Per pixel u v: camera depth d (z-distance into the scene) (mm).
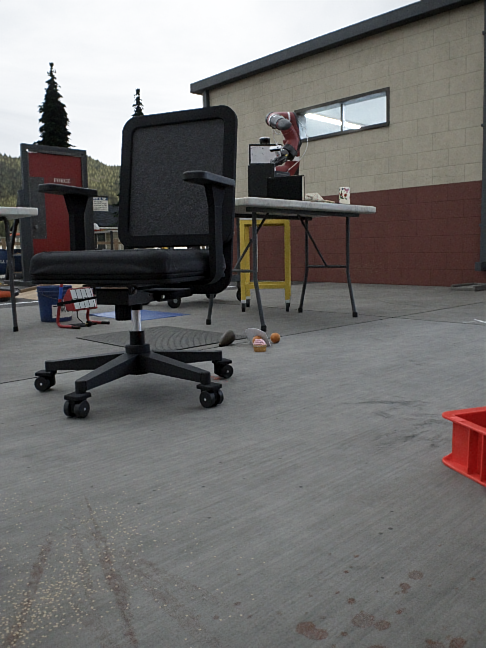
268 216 3758
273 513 963
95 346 2764
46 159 8554
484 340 2725
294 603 710
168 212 2051
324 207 3378
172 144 2049
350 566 793
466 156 6343
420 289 6273
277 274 8706
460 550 826
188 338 2931
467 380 1904
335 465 1174
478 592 720
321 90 7735
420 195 6815
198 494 1045
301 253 8307
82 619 683
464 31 6195
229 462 1204
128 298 1678
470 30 6144
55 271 1625
